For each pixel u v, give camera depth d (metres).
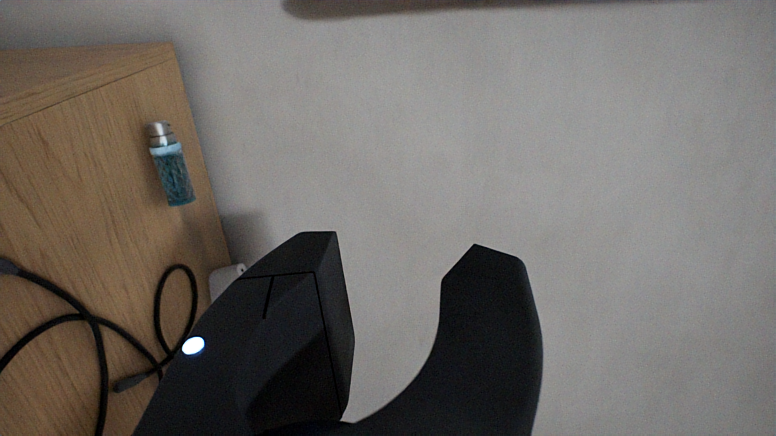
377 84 0.602
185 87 0.623
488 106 0.604
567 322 0.767
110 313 0.461
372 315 0.792
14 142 0.357
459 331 0.110
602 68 0.571
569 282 0.728
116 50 0.533
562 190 0.654
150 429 0.093
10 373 0.352
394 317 0.791
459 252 0.717
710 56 0.555
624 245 0.689
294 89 0.613
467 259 0.138
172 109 0.574
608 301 0.740
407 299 0.769
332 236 0.154
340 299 0.166
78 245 0.421
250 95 0.622
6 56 0.541
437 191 0.669
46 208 0.386
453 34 0.565
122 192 0.481
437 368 0.100
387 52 0.581
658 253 0.691
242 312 0.118
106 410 0.446
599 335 0.775
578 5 0.539
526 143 0.625
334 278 0.156
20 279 0.361
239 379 0.103
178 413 0.096
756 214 0.649
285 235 0.726
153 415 0.096
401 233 0.708
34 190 0.375
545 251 0.704
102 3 0.579
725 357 0.777
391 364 0.845
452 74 0.588
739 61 0.555
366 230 0.711
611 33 0.551
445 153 0.640
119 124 0.477
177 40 0.594
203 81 0.617
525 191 0.659
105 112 0.457
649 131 0.604
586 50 0.562
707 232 0.668
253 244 0.740
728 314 0.734
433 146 0.637
